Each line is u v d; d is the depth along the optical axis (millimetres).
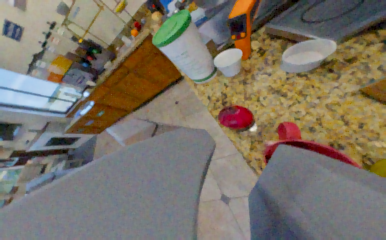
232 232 814
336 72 200
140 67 1374
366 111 165
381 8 175
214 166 1056
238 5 210
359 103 171
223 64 321
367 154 151
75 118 2181
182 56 251
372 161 147
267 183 53
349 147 161
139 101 2010
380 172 122
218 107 307
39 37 1218
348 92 182
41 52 1193
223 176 983
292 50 232
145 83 1645
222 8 410
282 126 191
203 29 434
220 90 324
